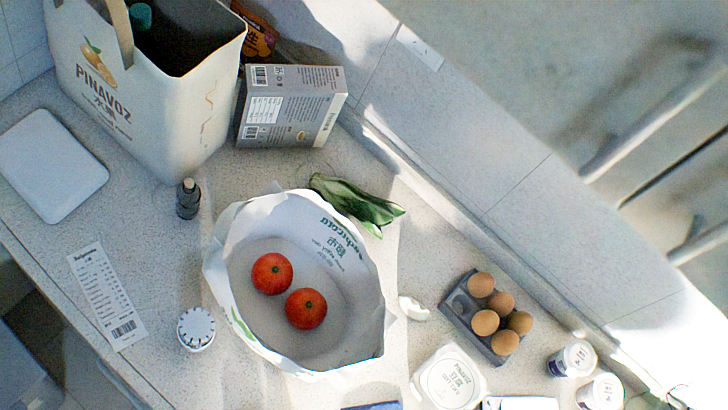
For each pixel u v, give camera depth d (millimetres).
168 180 928
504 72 404
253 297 905
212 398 816
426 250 1039
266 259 887
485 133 908
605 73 353
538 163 876
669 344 925
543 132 415
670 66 320
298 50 1071
